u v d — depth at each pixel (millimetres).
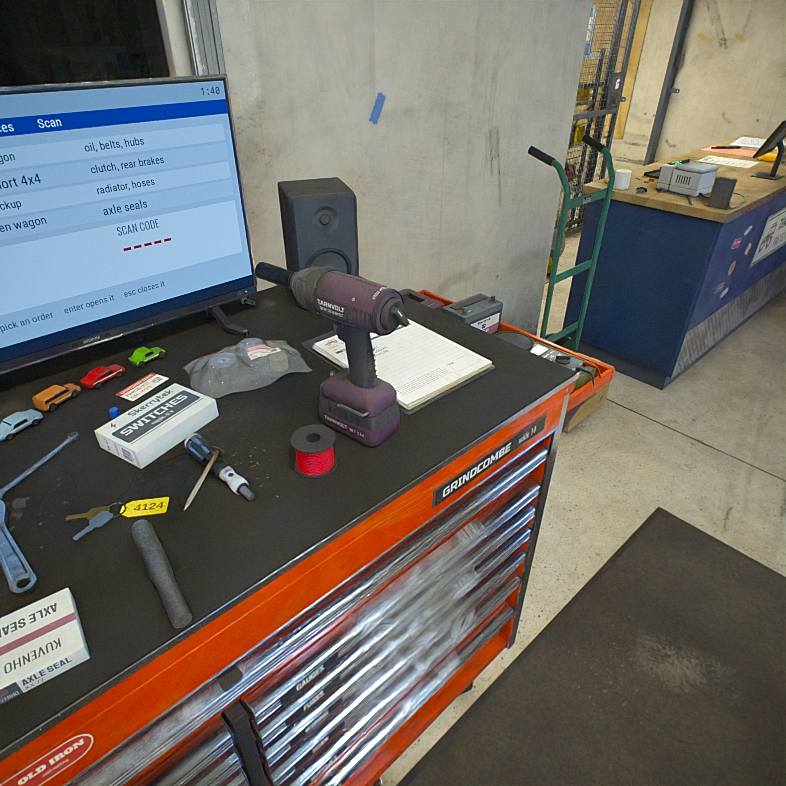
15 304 927
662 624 1781
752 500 2249
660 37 5158
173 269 1087
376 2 1598
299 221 1169
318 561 730
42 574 673
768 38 4587
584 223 2870
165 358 1106
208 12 1302
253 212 1611
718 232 2418
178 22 1292
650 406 2802
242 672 748
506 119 2186
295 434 817
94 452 864
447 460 851
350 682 978
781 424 2674
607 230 2791
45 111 846
